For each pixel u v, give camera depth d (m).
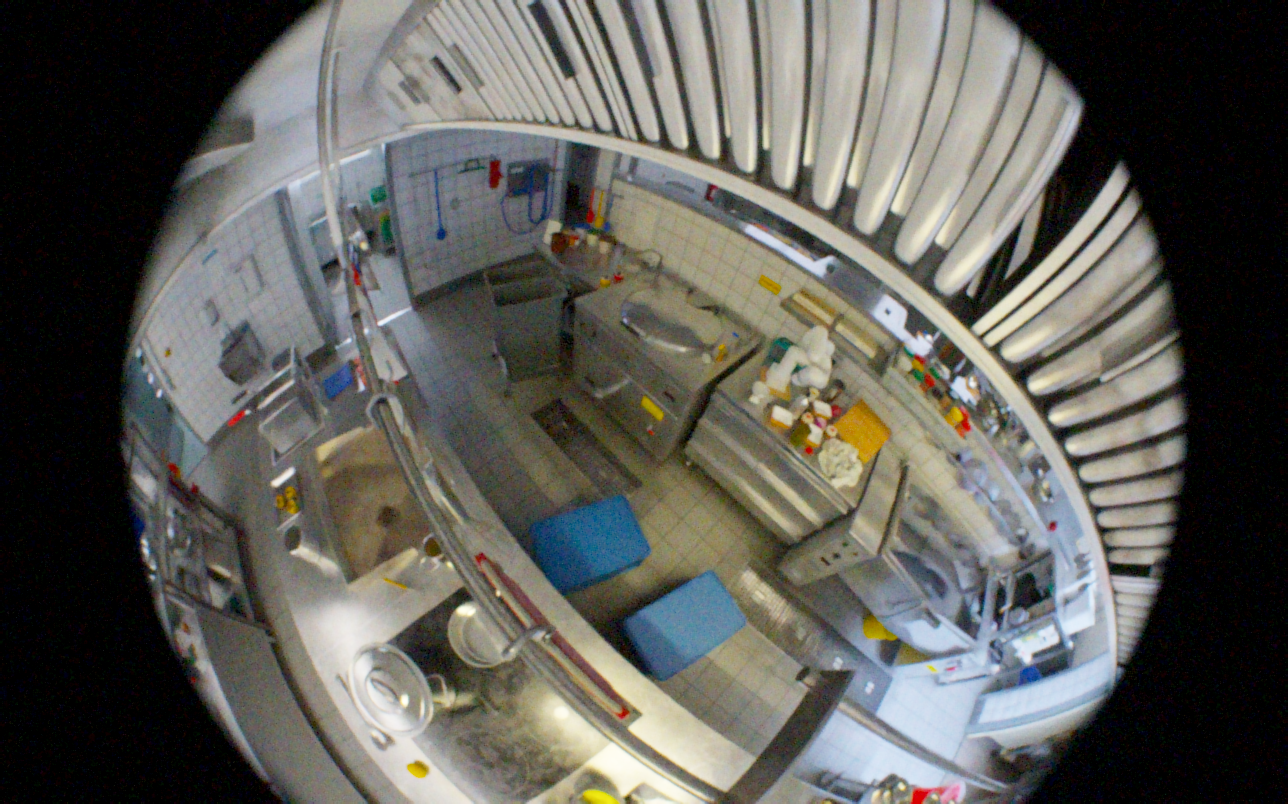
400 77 0.424
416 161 1.842
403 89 0.471
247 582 0.854
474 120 0.555
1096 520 0.109
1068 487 0.153
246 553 0.974
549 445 2.359
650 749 0.105
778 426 1.702
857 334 1.536
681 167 0.348
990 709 1.009
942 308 0.225
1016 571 1.175
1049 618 0.653
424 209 2.276
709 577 1.705
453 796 0.392
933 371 1.279
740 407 1.740
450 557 0.142
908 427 1.714
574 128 0.404
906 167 0.157
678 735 0.735
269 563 1.076
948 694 1.429
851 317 1.691
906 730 1.268
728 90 0.202
